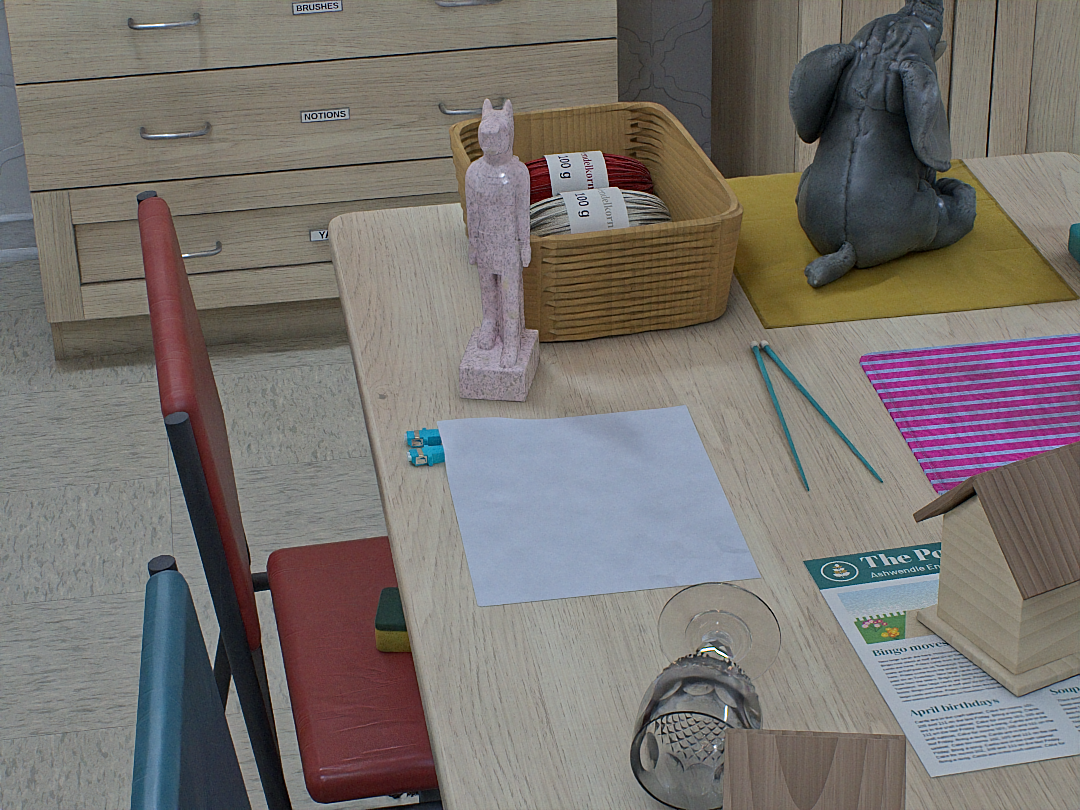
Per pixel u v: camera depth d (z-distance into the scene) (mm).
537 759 1617
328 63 3565
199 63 3534
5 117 4032
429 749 2095
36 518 3369
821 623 1754
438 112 3629
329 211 3684
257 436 3564
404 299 2256
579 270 2125
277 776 2008
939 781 1585
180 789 1440
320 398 3666
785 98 3661
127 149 3578
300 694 2178
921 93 2201
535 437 2011
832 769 1376
